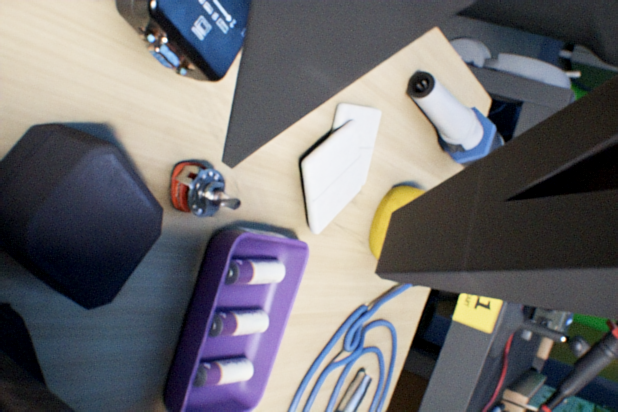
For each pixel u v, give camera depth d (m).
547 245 0.060
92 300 0.219
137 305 0.300
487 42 3.103
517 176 0.070
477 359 0.707
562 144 0.068
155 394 0.332
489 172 0.074
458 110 0.517
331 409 0.551
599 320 5.036
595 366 0.767
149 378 0.324
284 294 0.393
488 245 0.066
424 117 0.542
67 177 0.195
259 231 0.359
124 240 0.222
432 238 0.074
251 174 0.350
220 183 0.291
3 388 0.132
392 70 0.461
